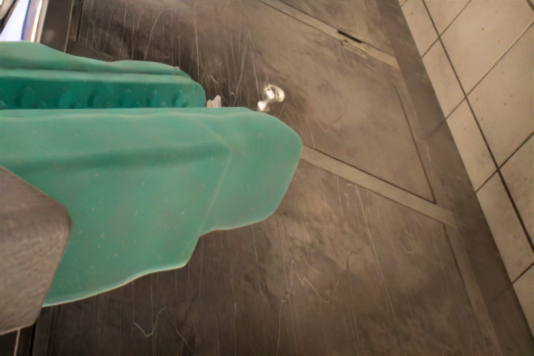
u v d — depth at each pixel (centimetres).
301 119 154.2
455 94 196.1
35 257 5.1
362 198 144.7
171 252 12.4
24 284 5.1
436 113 195.0
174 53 149.9
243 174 14.2
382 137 163.6
